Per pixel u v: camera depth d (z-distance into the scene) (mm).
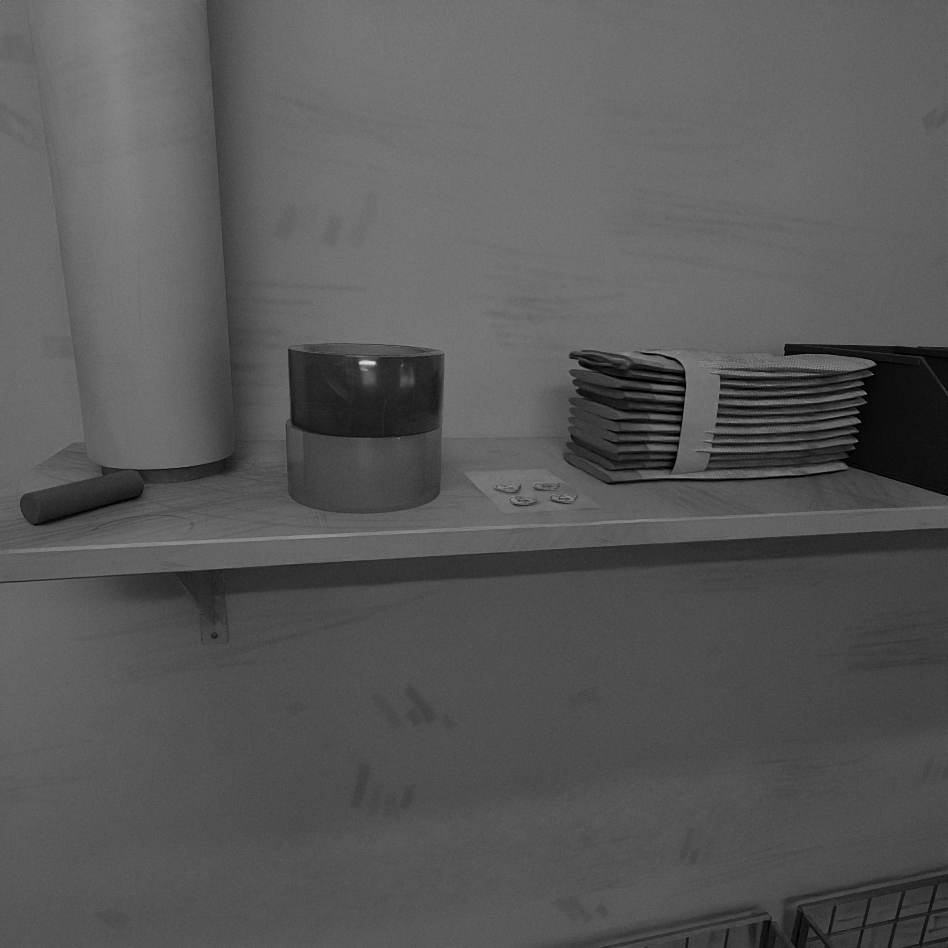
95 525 358
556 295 609
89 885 657
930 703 893
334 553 362
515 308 603
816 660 820
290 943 738
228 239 529
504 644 700
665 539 414
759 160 622
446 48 531
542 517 403
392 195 551
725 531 424
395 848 739
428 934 785
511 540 387
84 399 425
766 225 642
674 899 875
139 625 598
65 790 624
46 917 655
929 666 873
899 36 623
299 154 525
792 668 814
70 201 386
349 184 540
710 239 632
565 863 809
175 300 409
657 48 571
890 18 616
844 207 658
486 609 683
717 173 616
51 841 634
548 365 626
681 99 588
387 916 762
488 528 382
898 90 638
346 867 729
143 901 677
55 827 631
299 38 504
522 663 713
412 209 558
